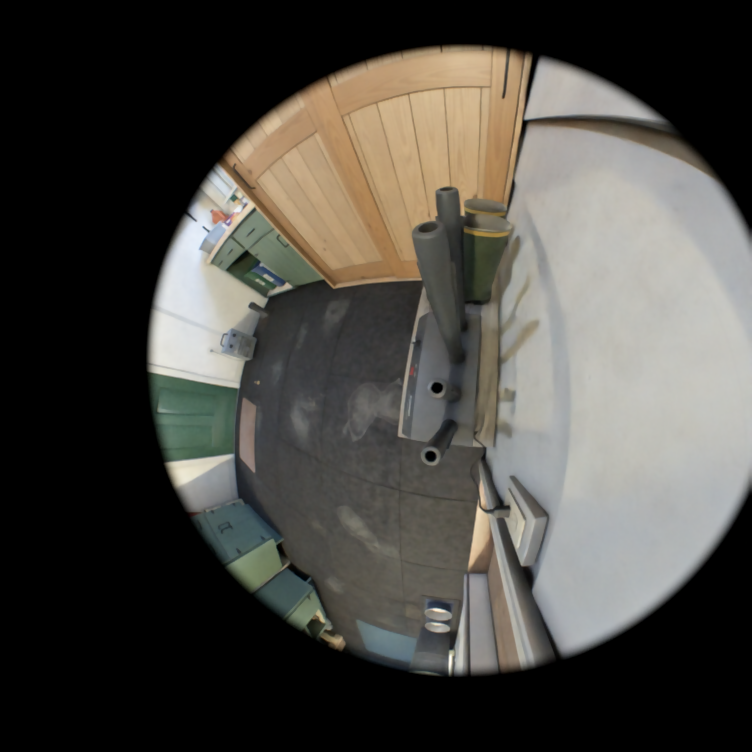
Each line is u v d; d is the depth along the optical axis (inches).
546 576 3.15
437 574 19.06
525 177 10.27
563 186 5.39
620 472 2.90
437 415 17.55
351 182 13.33
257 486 21.60
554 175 5.82
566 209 5.78
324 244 25.54
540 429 9.53
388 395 31.82
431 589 16.98
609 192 2.84
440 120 6.85
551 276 9.49
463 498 25.85
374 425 30.09
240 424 27.56
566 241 6.44
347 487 25.78
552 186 6.42
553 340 9.33
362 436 29.38
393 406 31.19
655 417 2.33
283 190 9.65
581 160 3.29
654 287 2.41
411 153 11.03
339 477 26.37
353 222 21.99
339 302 39.17
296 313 39.50
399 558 20.42
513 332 19.25
